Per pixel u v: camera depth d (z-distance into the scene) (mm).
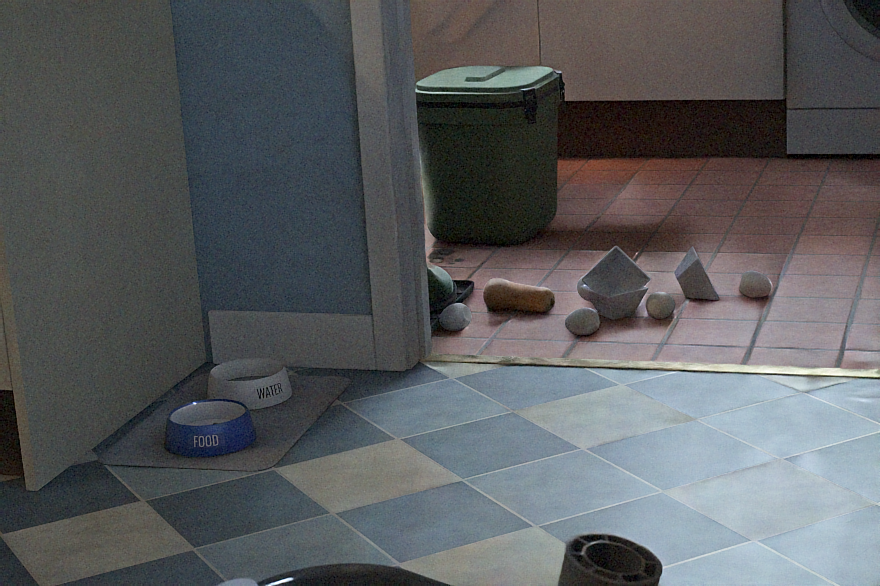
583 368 2958
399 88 2912
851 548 2227
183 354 3022
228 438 2667
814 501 2374
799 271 3437
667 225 3841
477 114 3652
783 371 2871
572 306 3304
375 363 3010
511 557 2262
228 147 2989
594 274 3228
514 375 2945
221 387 2857
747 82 4347
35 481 2568
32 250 2542
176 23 2954
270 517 2433
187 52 2963
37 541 2402
